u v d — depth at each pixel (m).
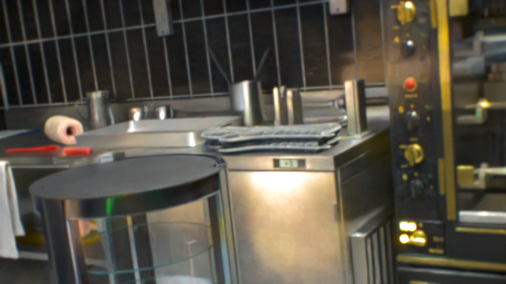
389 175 2.154
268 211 1.937
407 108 1.781
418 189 1.794
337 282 1.870
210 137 2.046
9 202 2.469
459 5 1.639
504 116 2.088
